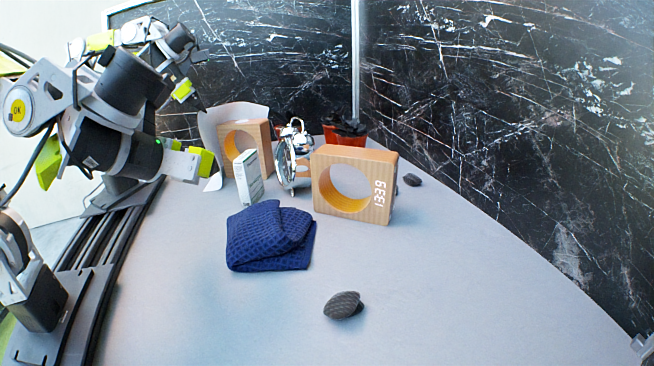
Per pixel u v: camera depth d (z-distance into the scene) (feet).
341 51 2.645
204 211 1.600
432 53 1.608
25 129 0.319
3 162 3.670
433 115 1.800
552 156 0.964
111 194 1.554
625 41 0.410
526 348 0.681
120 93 0.496
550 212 1.025
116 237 1.172
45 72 0.305
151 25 1.092
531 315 0.803
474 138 1.468
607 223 0.704
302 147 1.542
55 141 0.435
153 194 1.770
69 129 0.431
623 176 0.603
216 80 2.345
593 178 0.759
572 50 0.684
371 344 0.806
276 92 2.644
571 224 0.905
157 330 0.798
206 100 2.407
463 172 1.633
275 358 0.758
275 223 1.210
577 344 0.611
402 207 1.595
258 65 2.427
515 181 1.227
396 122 2.314
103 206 1.393
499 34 1.041
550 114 0.918
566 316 0.745
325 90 2.823
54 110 0.365
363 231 1.392
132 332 0.761
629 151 0.555
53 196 5.315
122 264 1.099
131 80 0.500
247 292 1.022
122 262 1.104
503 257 1.133
